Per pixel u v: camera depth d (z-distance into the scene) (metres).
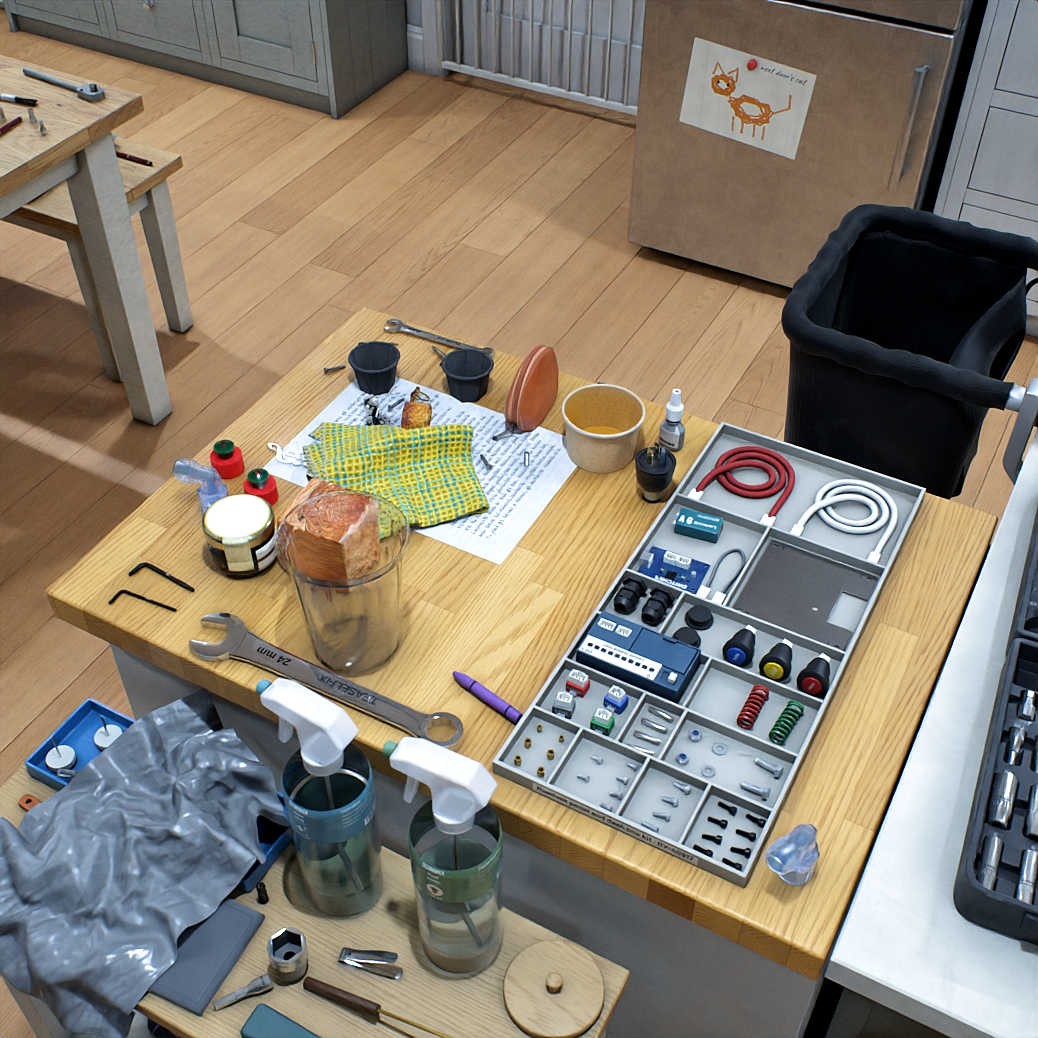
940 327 1.759
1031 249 1.628
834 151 2.905
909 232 1.691
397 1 3.999
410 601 1.229
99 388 2.950
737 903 0.997
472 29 4.091
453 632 1.200
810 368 1.543
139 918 1.112
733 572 1.254
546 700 1.138
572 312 3.179
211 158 3.746
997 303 1.619
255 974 1.095
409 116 3.946
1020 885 0.974
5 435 2.825
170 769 1.216
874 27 2.690
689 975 1.146
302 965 1.076
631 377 2.986
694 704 1.135
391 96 4.045
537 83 3.943
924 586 1.245
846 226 1.657
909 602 1.230
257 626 1.205
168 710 1.239
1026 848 1.001
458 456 1.354
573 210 3.538
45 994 1.096
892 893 0.998
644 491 1.328
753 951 1.066
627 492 1.343
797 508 1.321
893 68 2.724
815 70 2.810
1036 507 1.321
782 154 2.972
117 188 2.482
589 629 1.193
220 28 3.928
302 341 3.085
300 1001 1.078
